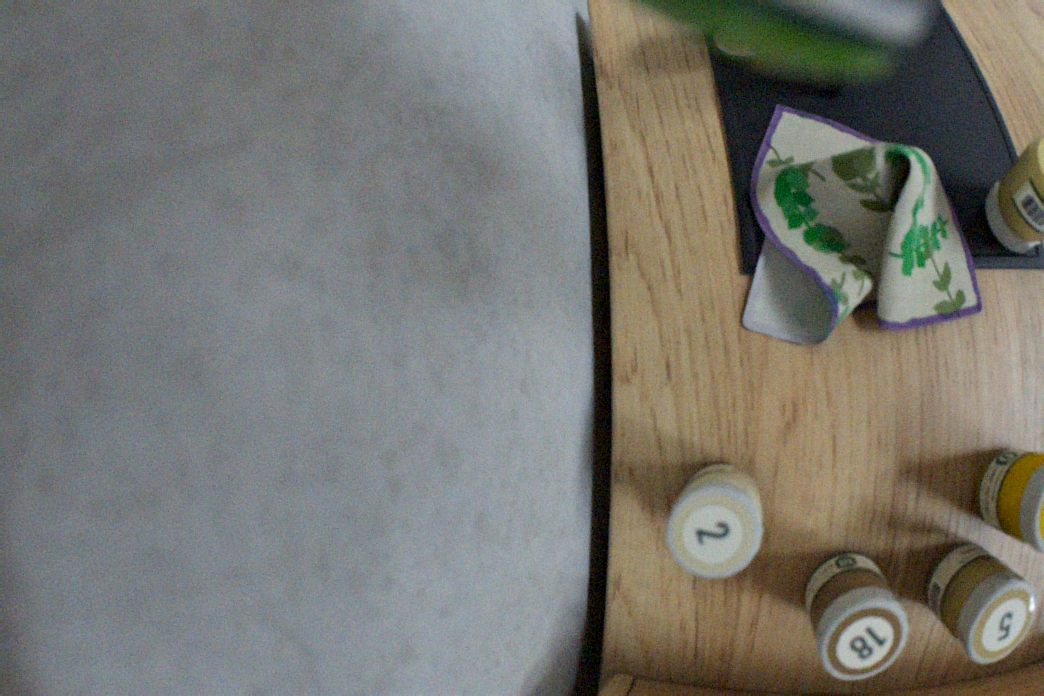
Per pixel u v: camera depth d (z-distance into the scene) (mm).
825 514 142
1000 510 81
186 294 58
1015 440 95
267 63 68
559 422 184
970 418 111
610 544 191
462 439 124
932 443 120
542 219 181
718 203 182
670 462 181
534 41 189
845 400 144
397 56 104
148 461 50
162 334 54
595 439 223
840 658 90
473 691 116
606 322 250
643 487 186
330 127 85
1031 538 60
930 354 125
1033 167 65
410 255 109
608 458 242
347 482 87
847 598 99
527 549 154
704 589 163
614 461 196
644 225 201
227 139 63
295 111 76
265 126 70
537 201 178
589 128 254
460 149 130
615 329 204
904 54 127
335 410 86
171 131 53
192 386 59
